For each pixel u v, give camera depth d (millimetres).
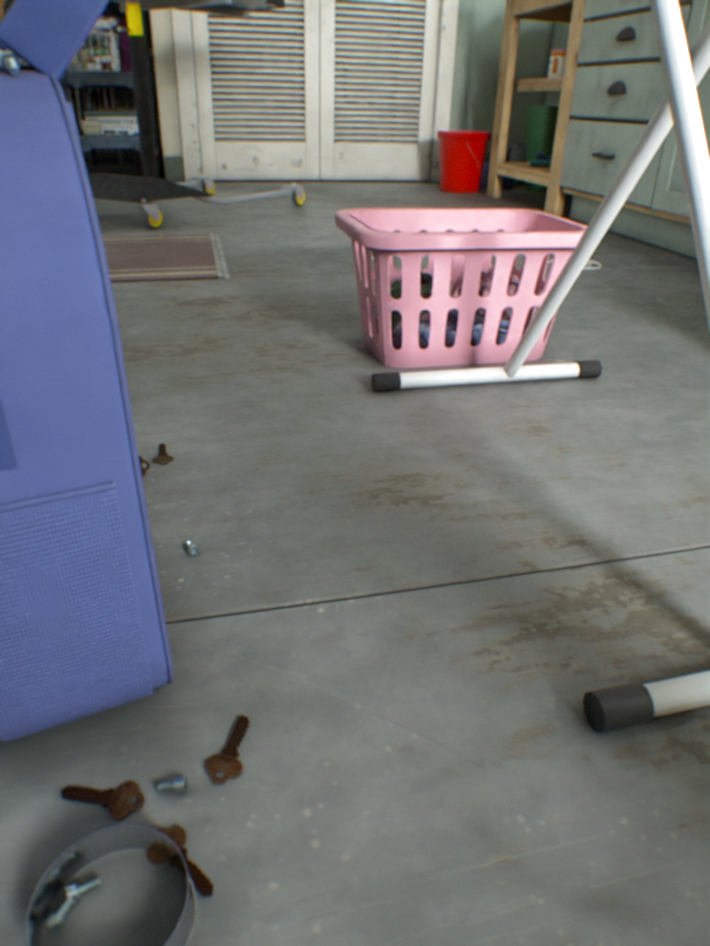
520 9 2736
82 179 312
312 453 811
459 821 397
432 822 396
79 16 352
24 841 376
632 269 1824
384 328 1044
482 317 1187
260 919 344
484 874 368
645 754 441
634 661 517
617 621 558
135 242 1950
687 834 390
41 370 311
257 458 796
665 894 359
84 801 399
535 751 442
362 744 444
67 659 385
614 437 874
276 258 1807
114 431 342
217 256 1786
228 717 461
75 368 318
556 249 1013
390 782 419
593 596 586
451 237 941
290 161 3521
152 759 429
